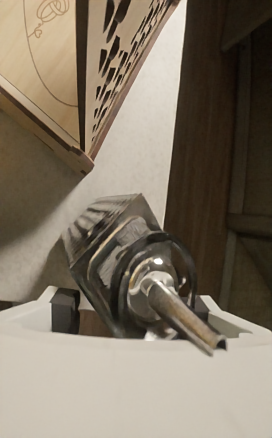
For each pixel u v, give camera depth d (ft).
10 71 0.445
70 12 0.504
